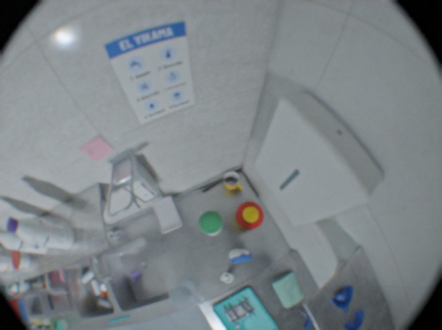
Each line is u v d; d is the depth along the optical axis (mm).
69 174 334
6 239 147
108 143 347
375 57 128
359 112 213
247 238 785
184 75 304
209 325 1119
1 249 225
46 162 254
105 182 457
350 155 208
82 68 174
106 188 484
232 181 937
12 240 165
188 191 842
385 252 214
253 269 702
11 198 214
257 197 898
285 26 248
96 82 213
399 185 170
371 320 171
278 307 588
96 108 255
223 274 674
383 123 172
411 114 114
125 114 312
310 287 621
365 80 169
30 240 180
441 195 82
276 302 604
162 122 395
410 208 149
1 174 156
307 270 623
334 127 239
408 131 129
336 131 234
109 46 171
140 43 198
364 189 179
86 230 351
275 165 405
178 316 1159
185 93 349
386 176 197
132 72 238
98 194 410
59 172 304
